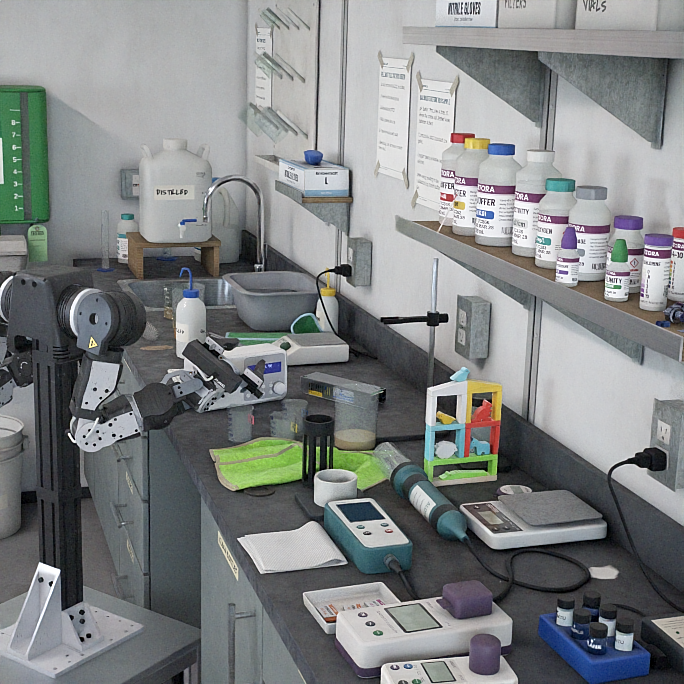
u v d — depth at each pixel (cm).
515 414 241.6
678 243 166.7
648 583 189.7
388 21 301.2
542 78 224.9
